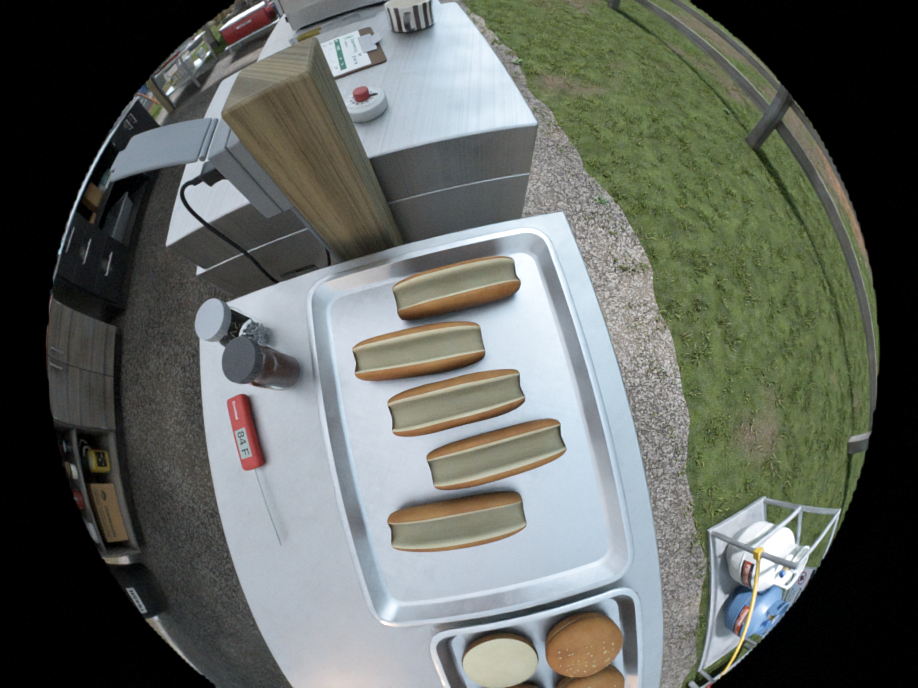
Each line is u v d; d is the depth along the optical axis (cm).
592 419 35.2
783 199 139.8
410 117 41.4
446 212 58.0
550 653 27.3
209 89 200.0
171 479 125.2
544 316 39.1
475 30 47.0
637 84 161.8
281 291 42.2
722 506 110.1
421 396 33.4
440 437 36.9
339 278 39.2
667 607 101.9
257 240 49.6
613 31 181.0
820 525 95.6
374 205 36.4
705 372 122.9
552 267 38.3
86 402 100.5
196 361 137.1
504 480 35.5
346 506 33.9
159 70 127.2
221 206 40.7
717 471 113.7
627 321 128.8
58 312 75.1
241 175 25.5
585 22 181.9
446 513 30.8
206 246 45.5
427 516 30.8
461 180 49.9
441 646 30.2
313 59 18.4
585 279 40.0
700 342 125.7
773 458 111.5
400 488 36.0
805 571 58.1
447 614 30.7
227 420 38.9
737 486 111.1
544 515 34.4
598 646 26.0
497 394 35.8
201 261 48.6
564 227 41.7
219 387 39.9
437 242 42.1
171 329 142.3
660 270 133.4
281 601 33.3
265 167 25.2
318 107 21.1
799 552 59.2
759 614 65.5
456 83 42.8
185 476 125.3
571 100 158.1
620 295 131.7
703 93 161.6
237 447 36.4
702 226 137.2
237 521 35.9
